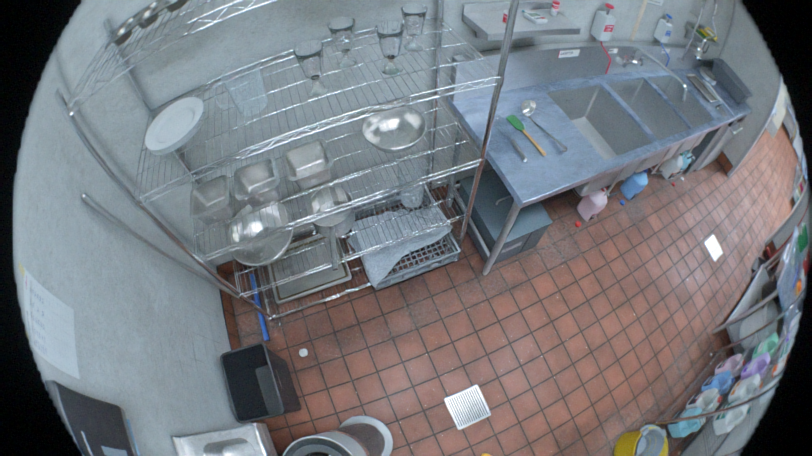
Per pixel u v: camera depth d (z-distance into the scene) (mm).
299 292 1848
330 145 1565
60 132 602
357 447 923
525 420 1650
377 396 1742
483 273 2088
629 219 2292
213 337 1548
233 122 1216
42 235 478
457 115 1569
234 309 1972
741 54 1684
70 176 679
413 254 1982
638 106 1972
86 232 747
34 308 353
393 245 1930
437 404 1719
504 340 1893
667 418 1532
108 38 601
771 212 2352
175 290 1325
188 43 848
